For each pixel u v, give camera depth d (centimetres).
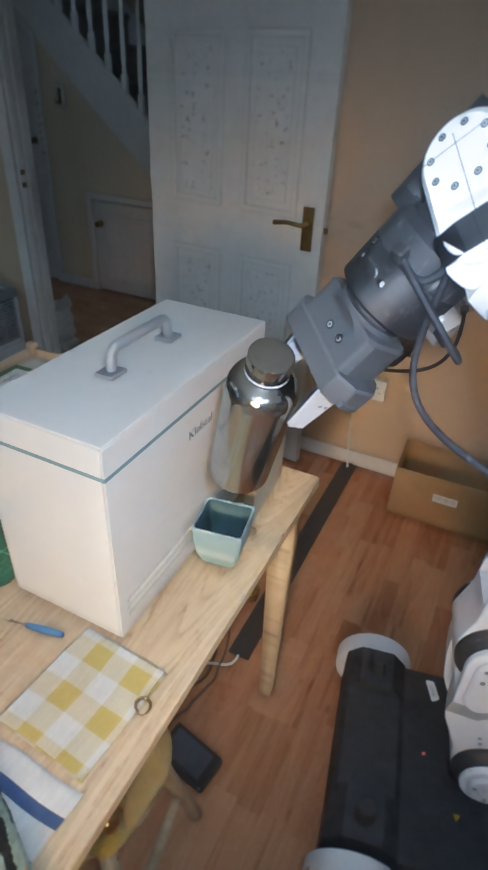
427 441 229.8
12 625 84.4
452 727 109.8
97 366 81.9
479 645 93.6
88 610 83.9
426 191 39.2
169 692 76.4
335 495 230.3
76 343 344.3
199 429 87.2
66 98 366.8
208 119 198.3
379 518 220.6
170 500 84.9
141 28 408.3
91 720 72.4
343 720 131.0
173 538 89.8
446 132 38.0
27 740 70.0
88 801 64.5
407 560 201.9
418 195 44.7
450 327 90.3
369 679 137.6
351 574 195.1
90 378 78.7
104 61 371.9
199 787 132.6
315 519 217.1
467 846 111.6
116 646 81.9
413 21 165.7
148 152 359.0
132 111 350.5
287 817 130.1
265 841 125.8
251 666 163.2
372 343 45.9
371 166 190.0
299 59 173.3
